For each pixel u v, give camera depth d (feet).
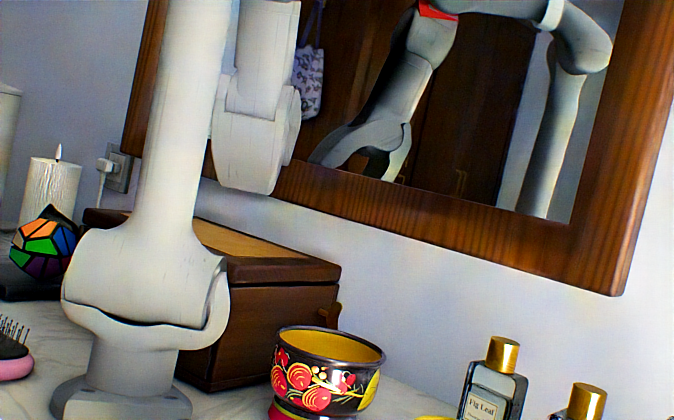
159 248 1.704
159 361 1.739
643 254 2.164
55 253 2.598
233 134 2.516
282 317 2.217
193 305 1.686
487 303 2.471
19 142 4.680
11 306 2.470
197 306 1.686
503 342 2.070
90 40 4.248
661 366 2.105
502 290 2.440
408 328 2.665
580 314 2.266
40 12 4.654
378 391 2.412
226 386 2.080
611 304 2.209
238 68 2.485
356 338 2.123
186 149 1.694
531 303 2.371
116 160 3.920
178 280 1.695
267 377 2.221
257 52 2.434
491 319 2.456
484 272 2.489
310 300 2.312
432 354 2.590
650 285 2.144
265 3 2.385
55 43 4.501
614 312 2.202
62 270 2.645
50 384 1.887
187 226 1.756
